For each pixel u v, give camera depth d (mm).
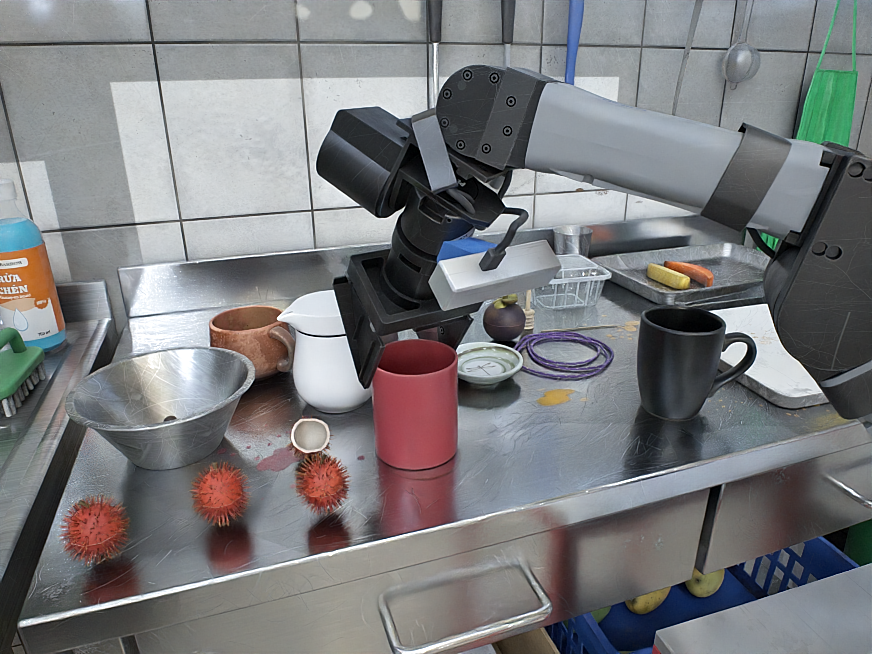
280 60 883
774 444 590
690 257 1174
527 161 392
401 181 433
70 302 887
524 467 559
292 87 901
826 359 351
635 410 653
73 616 406
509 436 608
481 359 755
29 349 732
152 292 921
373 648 522
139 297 918
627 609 1205
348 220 1000
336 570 465
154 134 863
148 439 515
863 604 534
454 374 545
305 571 456
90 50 801
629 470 552
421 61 949
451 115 406
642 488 547
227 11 838
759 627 514
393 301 505
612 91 1073
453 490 528
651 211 1192
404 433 542
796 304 347
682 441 595
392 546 475
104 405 581
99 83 818
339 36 897
